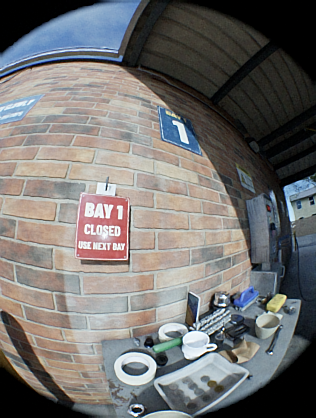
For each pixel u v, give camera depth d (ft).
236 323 0.864
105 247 1.060
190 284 1.396
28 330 0.494
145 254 1.289
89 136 1.369
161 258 1.343
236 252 1.914
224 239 1.830
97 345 0.777
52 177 1.094
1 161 0.799
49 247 0.941
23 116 0.979
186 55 2.226
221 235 1.818
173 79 3.575
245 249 2.079
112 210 1.170
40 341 0.499
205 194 1.876
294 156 5.731
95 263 1.081
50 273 0.877
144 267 1.248
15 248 0.766
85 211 1.070
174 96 2.688
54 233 0.994
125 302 1.072
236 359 0.303
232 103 4.253
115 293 1.066
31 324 0.557
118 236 1.130
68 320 0.784
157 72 3.302
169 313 1.195
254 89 2.644
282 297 0.731
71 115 1.335
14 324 0.421
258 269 2.013
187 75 3.345
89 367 0.571
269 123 4.302
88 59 2.118
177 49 1.984
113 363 0.499
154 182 1.551
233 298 1.454
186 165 1.872
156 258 1.322
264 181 4.181
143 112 1.882
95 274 1.052
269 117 3.853
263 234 1.947
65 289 0.892
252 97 3.216
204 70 2.819
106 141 1.443
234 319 0.936
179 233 1.509
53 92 1.283
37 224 0.937
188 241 1.533
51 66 1.403
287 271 4.810
